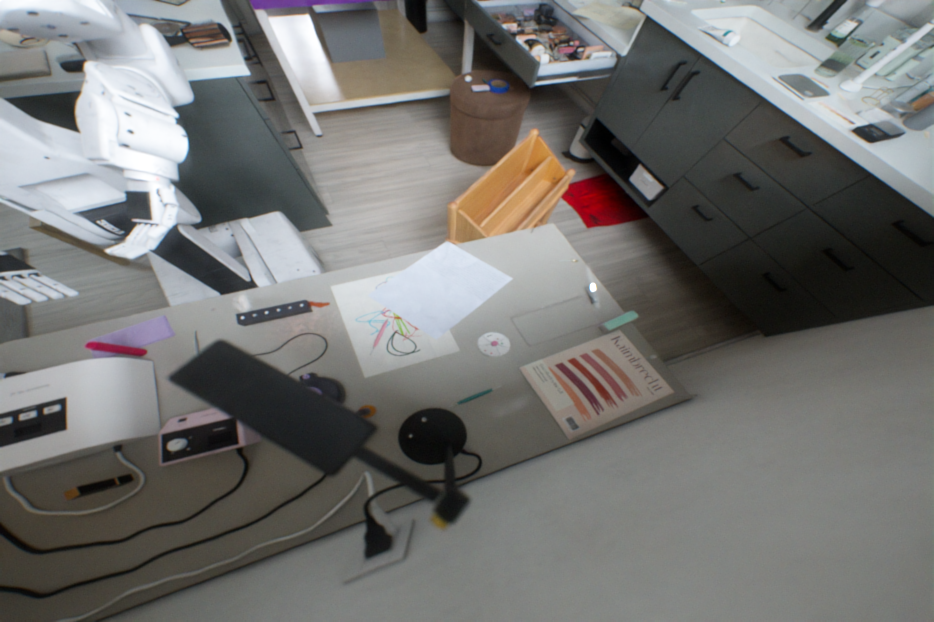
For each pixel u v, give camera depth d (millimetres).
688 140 1222
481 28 1458
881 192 838
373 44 1918
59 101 831
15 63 781
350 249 1621
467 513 420
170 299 1048
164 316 651
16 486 511
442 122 2120
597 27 1339
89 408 489
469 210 1170
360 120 2071
